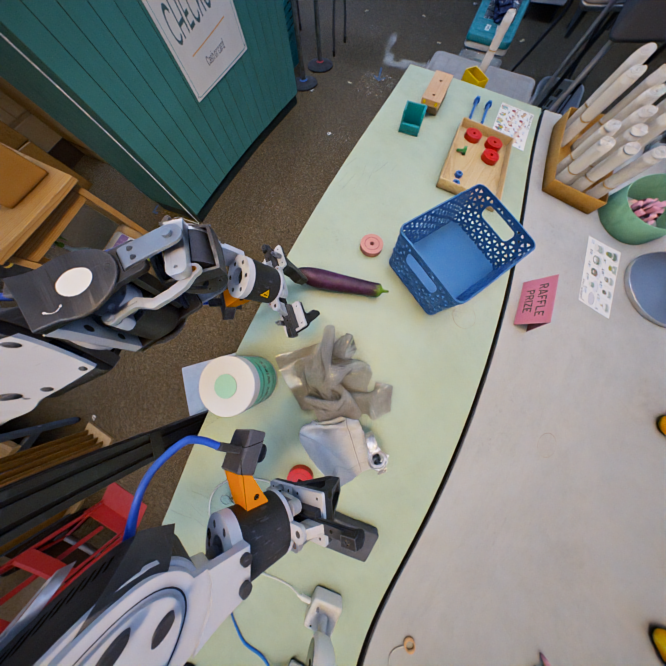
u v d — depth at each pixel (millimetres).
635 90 393
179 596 66
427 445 367
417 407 379
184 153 916
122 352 1136
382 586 321
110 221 1303
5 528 162
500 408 376
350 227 440
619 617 312
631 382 380
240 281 216
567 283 420
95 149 839
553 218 451
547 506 341
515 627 307
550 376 385
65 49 543
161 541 80
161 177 874
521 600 313
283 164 1353
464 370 389
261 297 224
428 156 478
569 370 387
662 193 437
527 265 427
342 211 447
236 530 102
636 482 346
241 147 1227
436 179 464
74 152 1381
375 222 442
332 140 1393
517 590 316
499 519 339
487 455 362
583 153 380
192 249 142
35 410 1073
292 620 310
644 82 386
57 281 99
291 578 324
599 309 409
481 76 655
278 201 1297
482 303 411
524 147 492
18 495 168
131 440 272
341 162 1352
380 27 1682
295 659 300
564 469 352
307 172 1338
